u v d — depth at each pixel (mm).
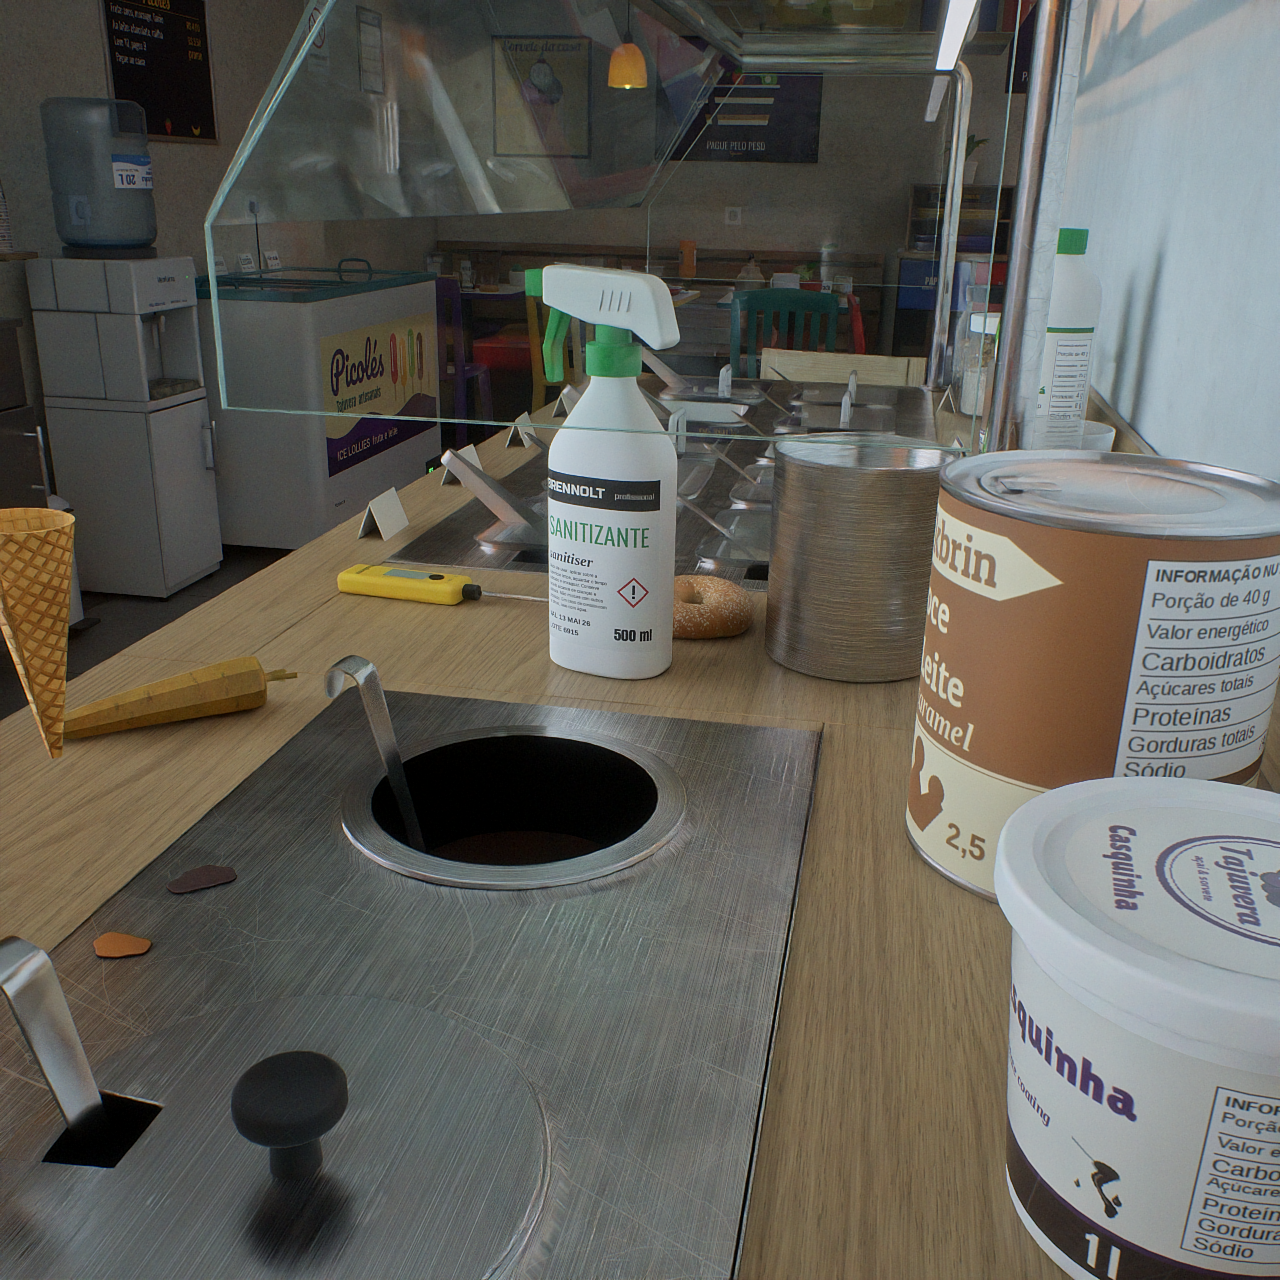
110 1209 367
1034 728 524
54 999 391
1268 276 808
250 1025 448
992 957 518
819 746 707
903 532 772
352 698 758
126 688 770
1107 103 1555
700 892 557
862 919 543
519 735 695
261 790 641
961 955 519
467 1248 356
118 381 3528
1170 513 518
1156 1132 324
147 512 3649
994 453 612
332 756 681
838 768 685
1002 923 542
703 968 503
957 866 569
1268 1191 319
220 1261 350
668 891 557
